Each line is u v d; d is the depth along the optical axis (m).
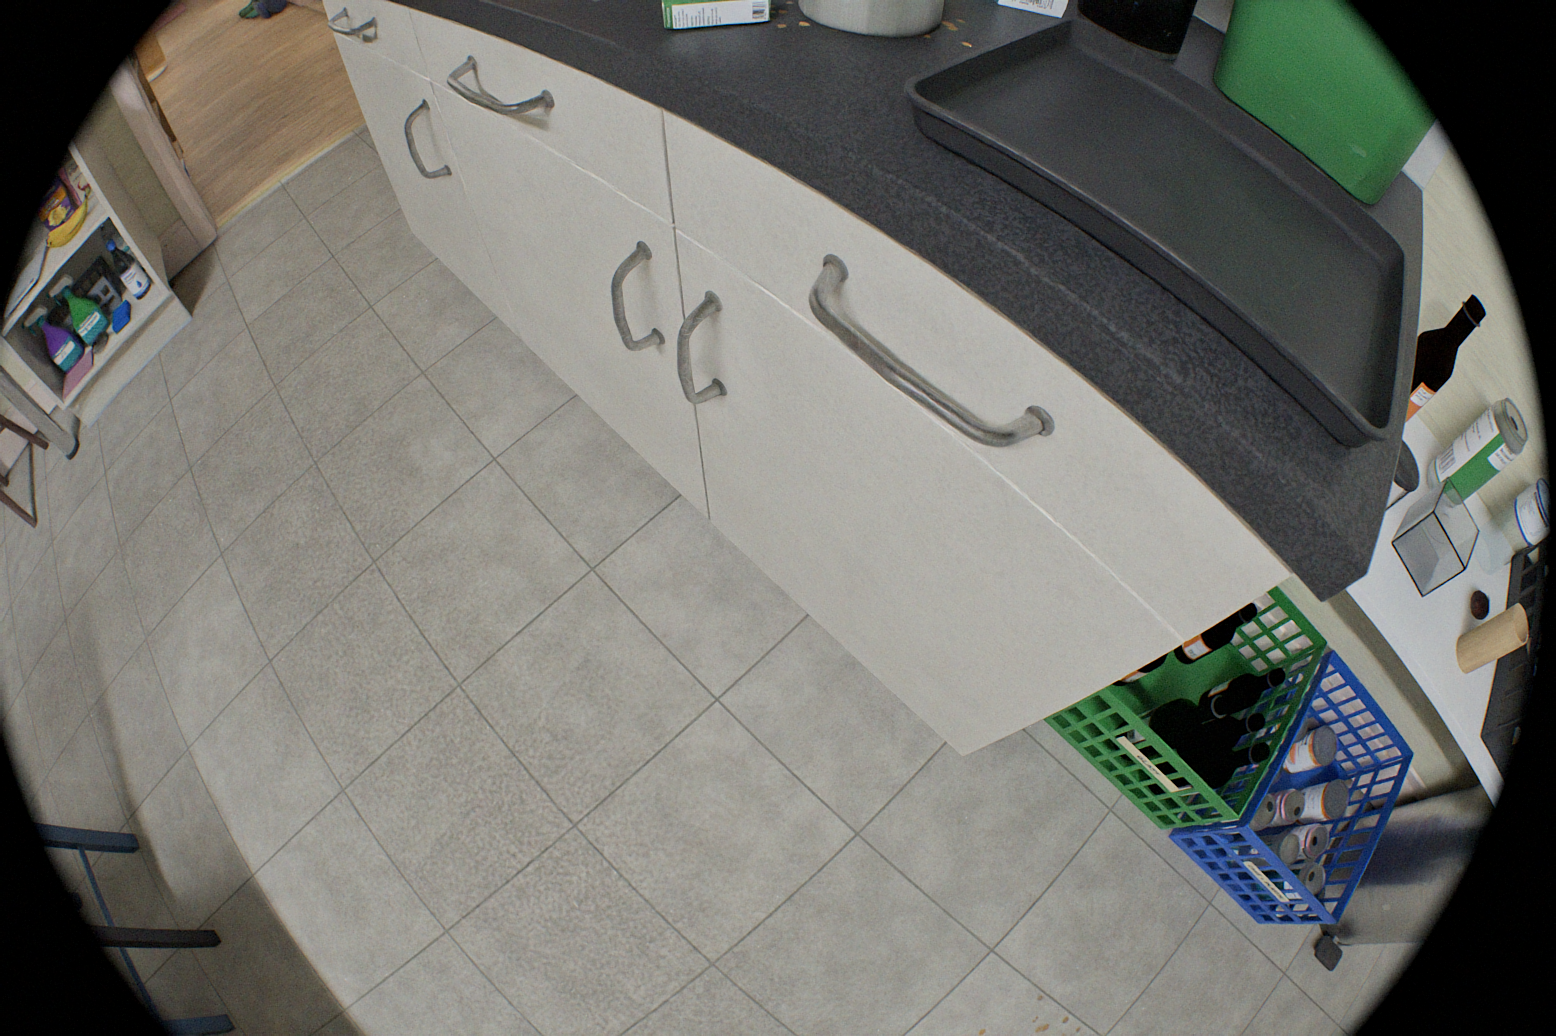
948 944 0.940
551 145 0.608
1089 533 0.425
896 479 0.574
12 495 1.269
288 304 1.502
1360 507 0.245
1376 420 0.248
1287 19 0.297
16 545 1.194
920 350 0.438
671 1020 0.886
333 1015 0.830
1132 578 0.417
